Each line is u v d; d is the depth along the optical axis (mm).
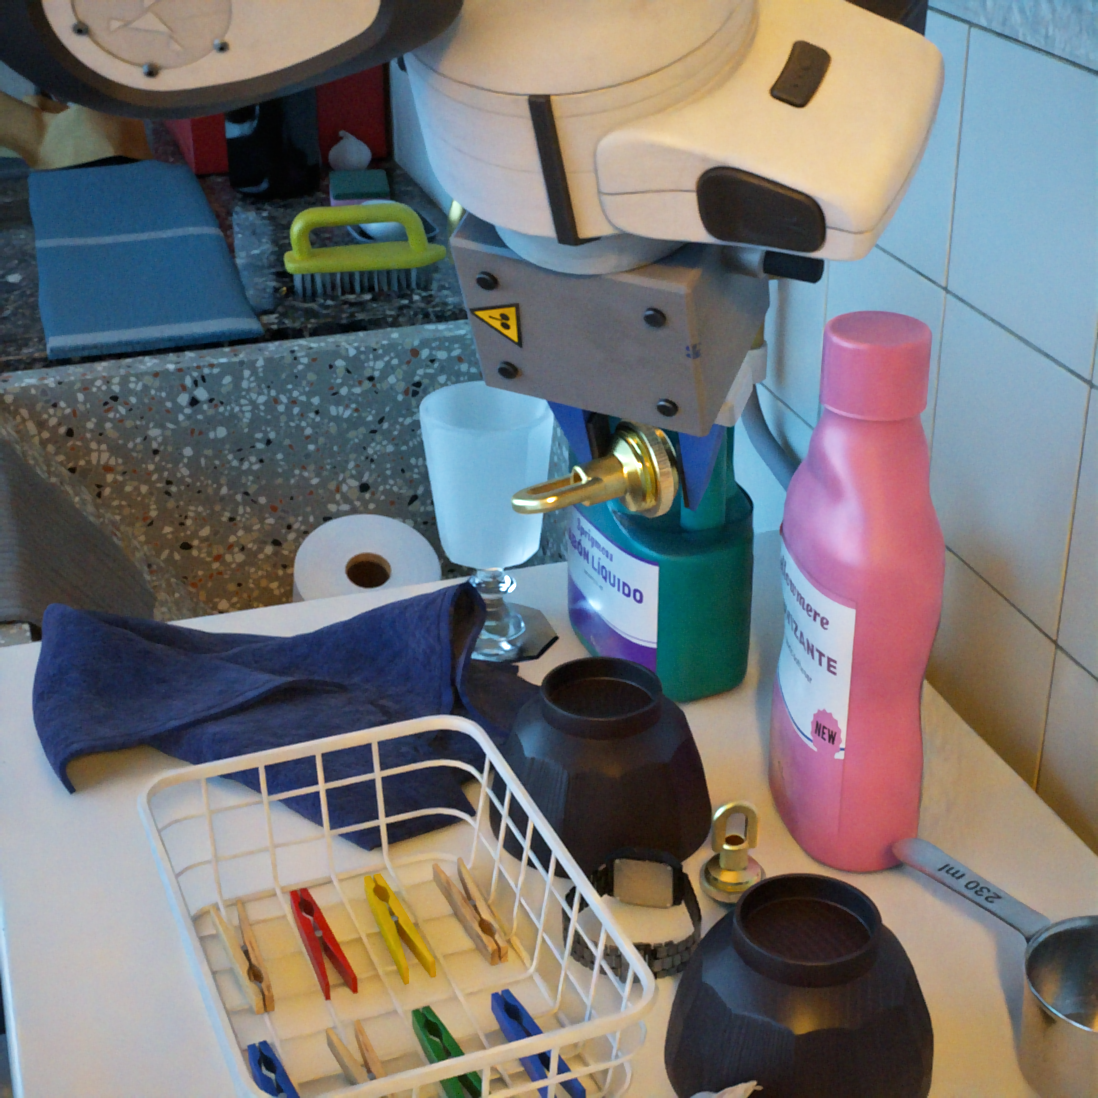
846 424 859
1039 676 1033
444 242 2048
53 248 2001
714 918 900
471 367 1830
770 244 454
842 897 799
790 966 752
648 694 956
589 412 593
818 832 926
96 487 1762
